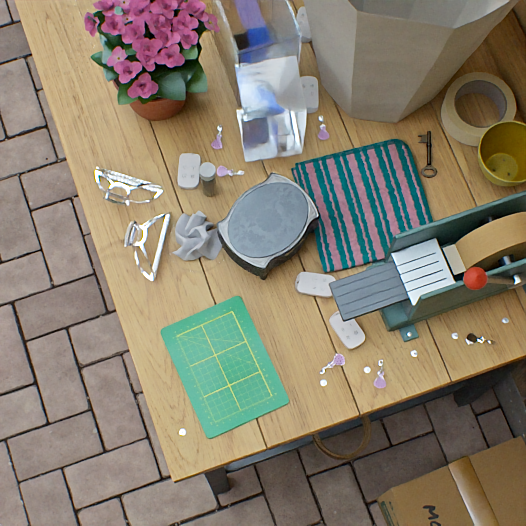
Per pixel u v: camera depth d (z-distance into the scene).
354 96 1.529
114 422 2.391
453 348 1.519
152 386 1.504
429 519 2.071
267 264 1.485
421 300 1.390
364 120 1.628
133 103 1.563
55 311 2.469
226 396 1.497
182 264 1.559
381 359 1.515
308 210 1.509
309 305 1.539
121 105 1.637
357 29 1.292
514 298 1.541
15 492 2.344
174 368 1.512
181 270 1.556
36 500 2.338
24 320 2.463
